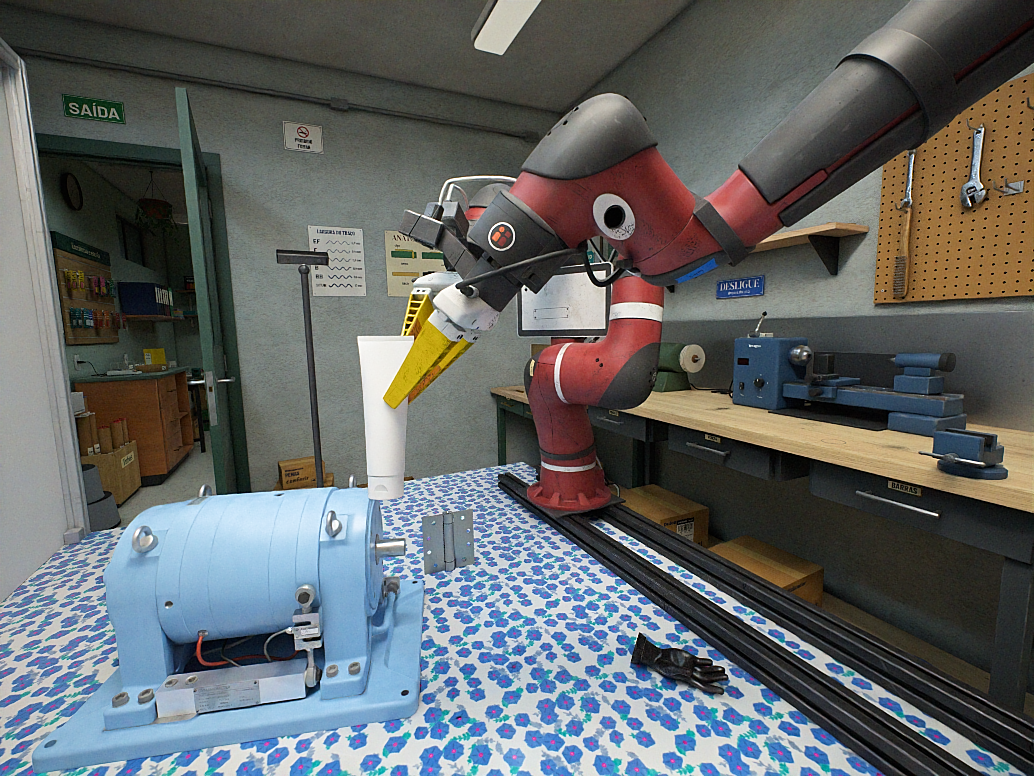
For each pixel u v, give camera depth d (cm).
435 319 42.1
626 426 186.8
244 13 213.5
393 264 283.9
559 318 107.8
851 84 35.3
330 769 48.8
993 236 124.2
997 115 121.9
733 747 50.3
